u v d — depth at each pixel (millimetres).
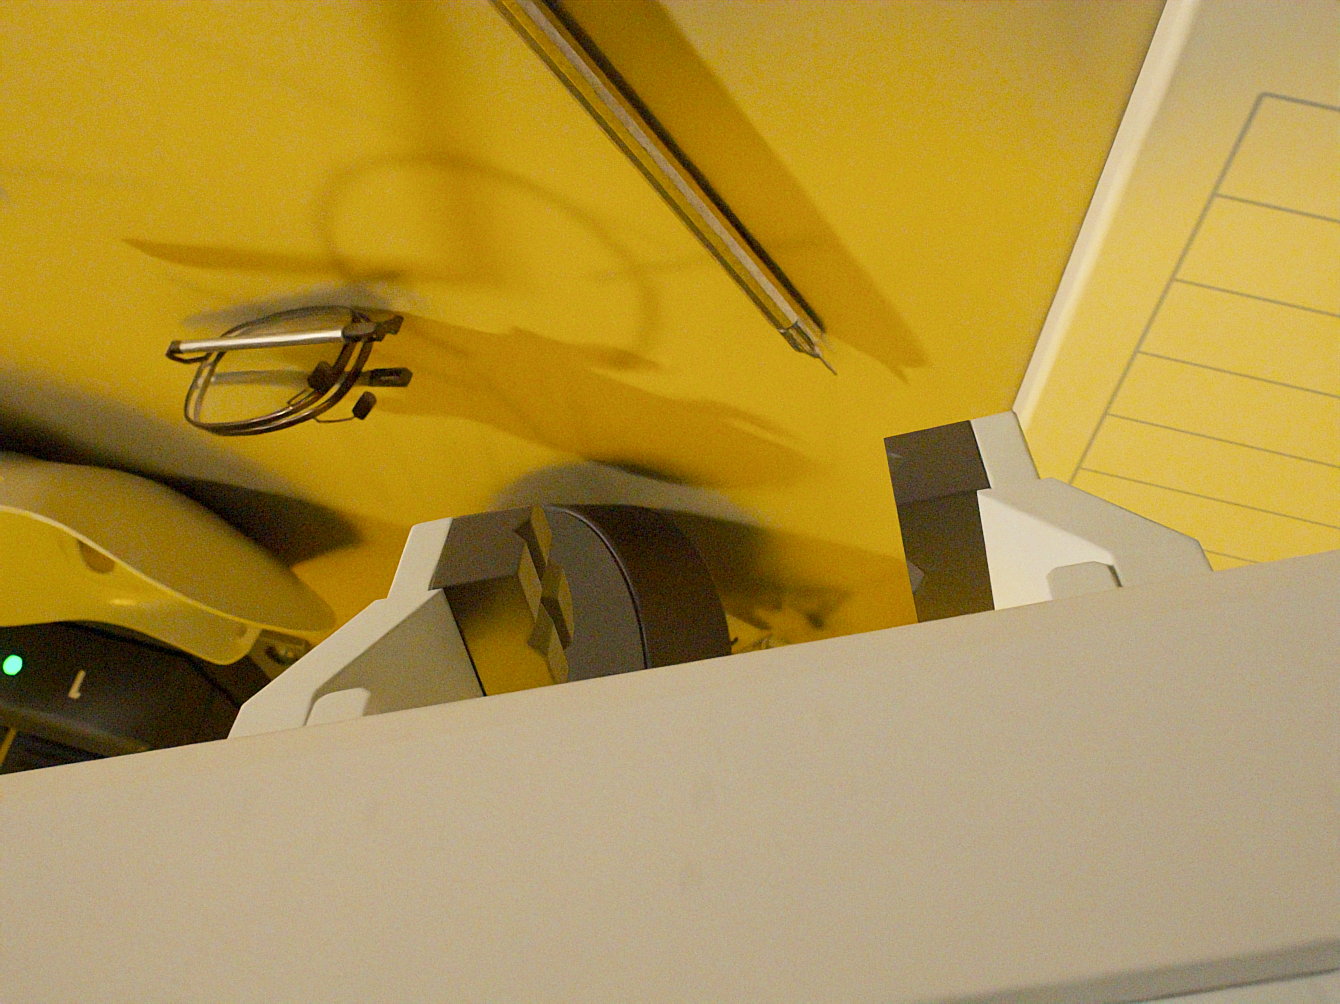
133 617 474
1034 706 103
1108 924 86
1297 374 212
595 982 91
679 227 246
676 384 292
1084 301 211
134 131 265
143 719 491
